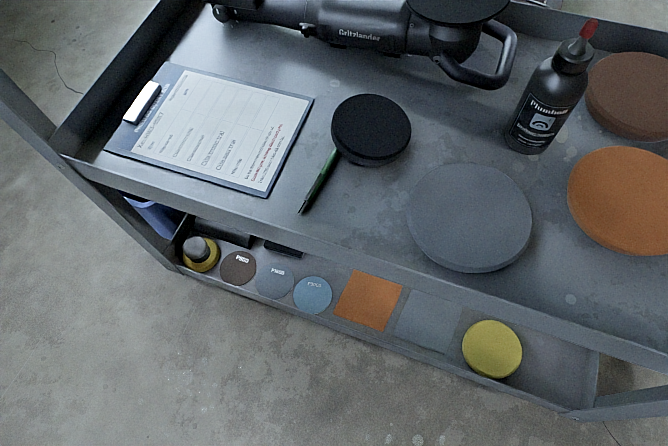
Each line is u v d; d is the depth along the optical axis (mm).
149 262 998
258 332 916
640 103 535
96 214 1060
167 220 895
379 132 531
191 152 557
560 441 803
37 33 1358
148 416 853
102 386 881
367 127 533
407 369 870
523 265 476
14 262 1013
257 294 799
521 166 532
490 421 822
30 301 969
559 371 760
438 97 585
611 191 483
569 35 607
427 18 491
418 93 590
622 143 540
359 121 535
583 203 478
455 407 836
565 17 588
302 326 917
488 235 466
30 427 853
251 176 537
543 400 700
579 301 456
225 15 630
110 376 889
